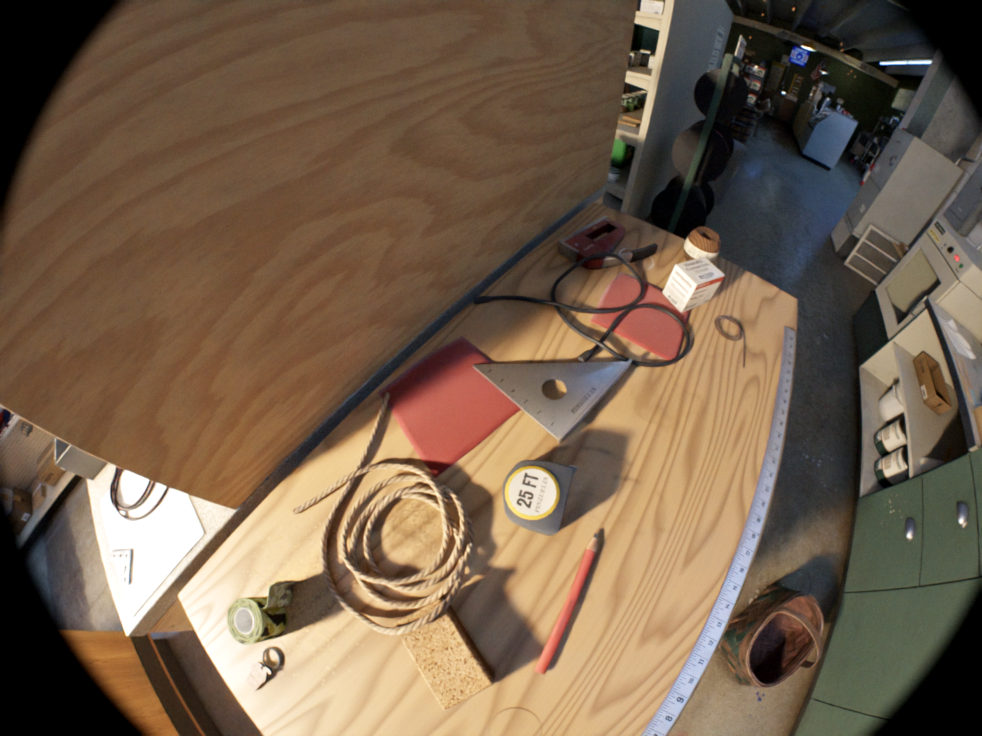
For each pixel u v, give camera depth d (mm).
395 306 453
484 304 575
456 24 262
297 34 163
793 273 2103
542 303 569
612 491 382
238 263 236
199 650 705
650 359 503
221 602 269
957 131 902
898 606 489
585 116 589
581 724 219
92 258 124
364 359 452
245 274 247
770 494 359
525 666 262
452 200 433
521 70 380
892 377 1278
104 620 627
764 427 424
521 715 228
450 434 429
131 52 81
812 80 5927
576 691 243
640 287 599
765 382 473
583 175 734
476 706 234
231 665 223
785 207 2884
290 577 304
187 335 219
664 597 300
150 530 302
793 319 565
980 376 627
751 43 6372
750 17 5773
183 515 326
